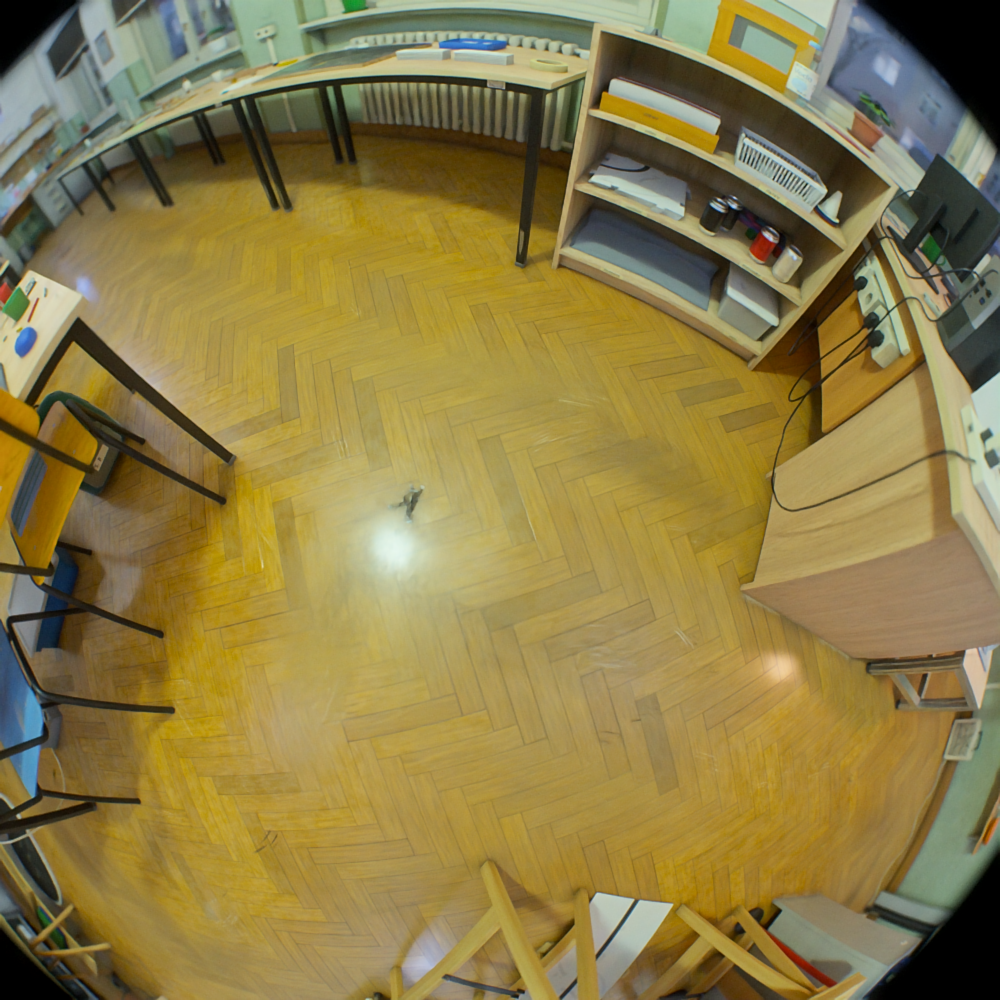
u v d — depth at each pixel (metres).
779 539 0.847
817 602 0.733
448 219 1.376
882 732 0.746
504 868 0.738
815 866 0.603
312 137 1.691
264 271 1.315
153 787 0.754
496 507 1.021
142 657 0.884
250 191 1.567
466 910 0.690
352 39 0.973
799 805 0.717
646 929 0.611
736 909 0.598
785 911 0.491
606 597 0.952
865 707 0.793
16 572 0.401
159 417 1.122
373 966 0.594
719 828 0.734
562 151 1.451
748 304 0.973
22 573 0.420
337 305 1.234
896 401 0.487
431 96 1.280
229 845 0.720
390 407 1.108
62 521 0.549
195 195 1.645
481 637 0.927
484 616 0.942
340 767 0.825
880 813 0.611
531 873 0.730
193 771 0.790
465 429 1.085
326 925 0.649
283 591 0.957
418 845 0.761
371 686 0.891
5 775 0.582
